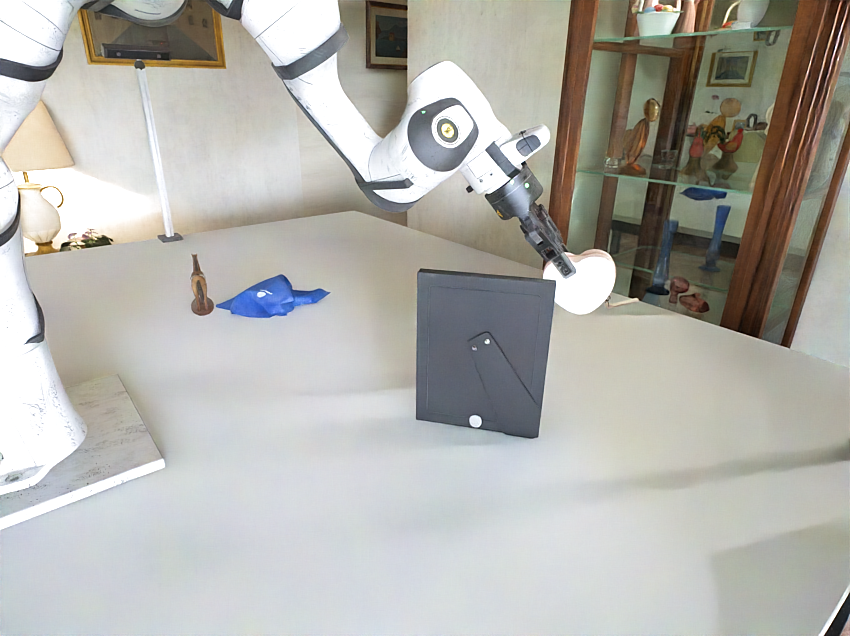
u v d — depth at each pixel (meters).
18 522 0.573
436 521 0.581
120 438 0.690
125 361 0.914
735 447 0.708
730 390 0.844
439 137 0.659
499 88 1.903
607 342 1.002
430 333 0.701
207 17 2.599
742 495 0.624
